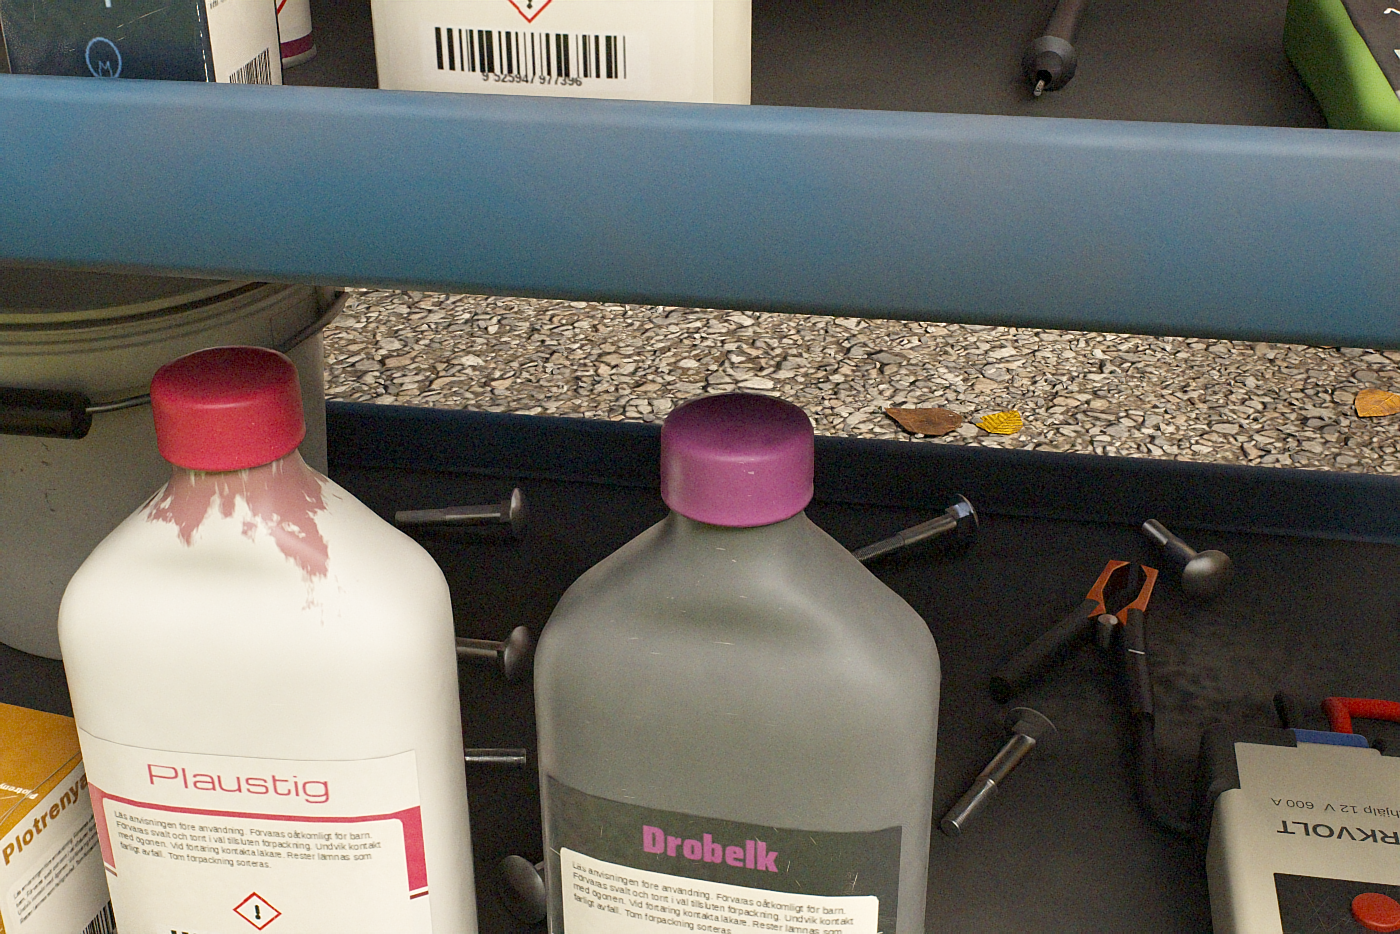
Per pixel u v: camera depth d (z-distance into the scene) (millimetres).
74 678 514
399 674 500
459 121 380
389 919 536
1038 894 645
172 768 515
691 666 469
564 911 520
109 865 545
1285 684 759
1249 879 591
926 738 477
